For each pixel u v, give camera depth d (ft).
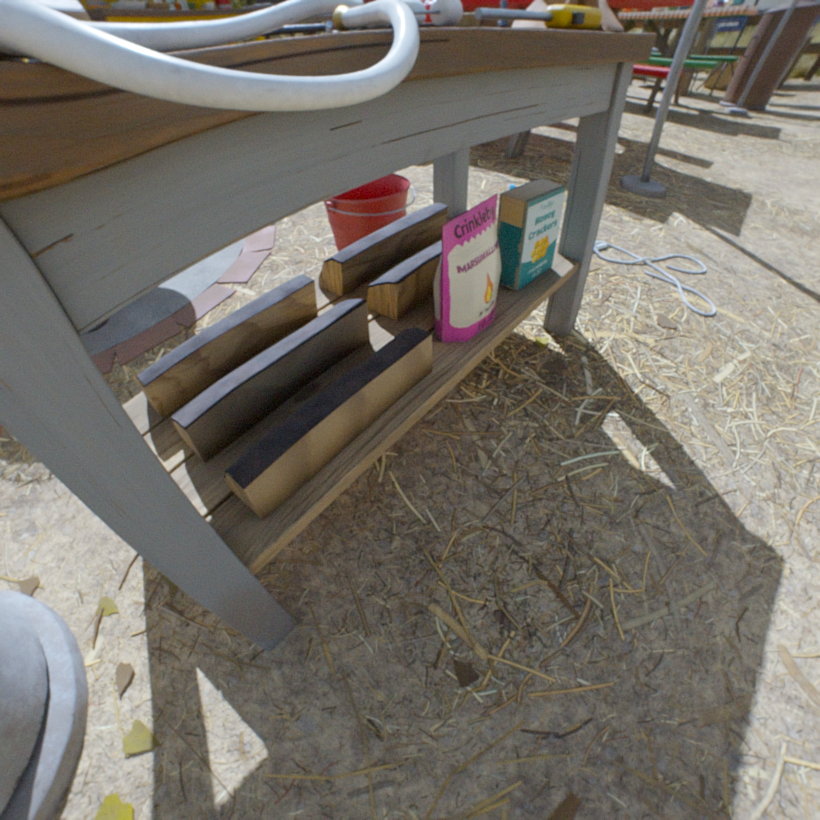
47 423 0.625
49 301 0.546
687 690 1.579
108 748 1.458
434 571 2.052
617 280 3.757
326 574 2.049
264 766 1.448
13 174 0.409
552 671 1.705
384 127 0.952
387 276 2.219
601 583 1.964
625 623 1.820
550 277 2.551
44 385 0.595
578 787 1.375
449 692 1.671
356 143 0.918
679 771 1.382
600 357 3.038
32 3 0.356
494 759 1.471
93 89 0.427
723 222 4.950
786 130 9.999
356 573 2.052
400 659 1.774
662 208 5.072
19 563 2.009
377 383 1.707
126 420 0.769
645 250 4.204
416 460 2.488
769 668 1.600
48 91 0.400
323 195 0.934
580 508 2.247
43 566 2.003
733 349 3.115
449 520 2.233
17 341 0.531
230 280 3.880
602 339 3.175
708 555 2.004
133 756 1.442
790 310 3.540
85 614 1.839
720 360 3.022
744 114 11.771
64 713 1.449
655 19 10.793
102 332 3.479
